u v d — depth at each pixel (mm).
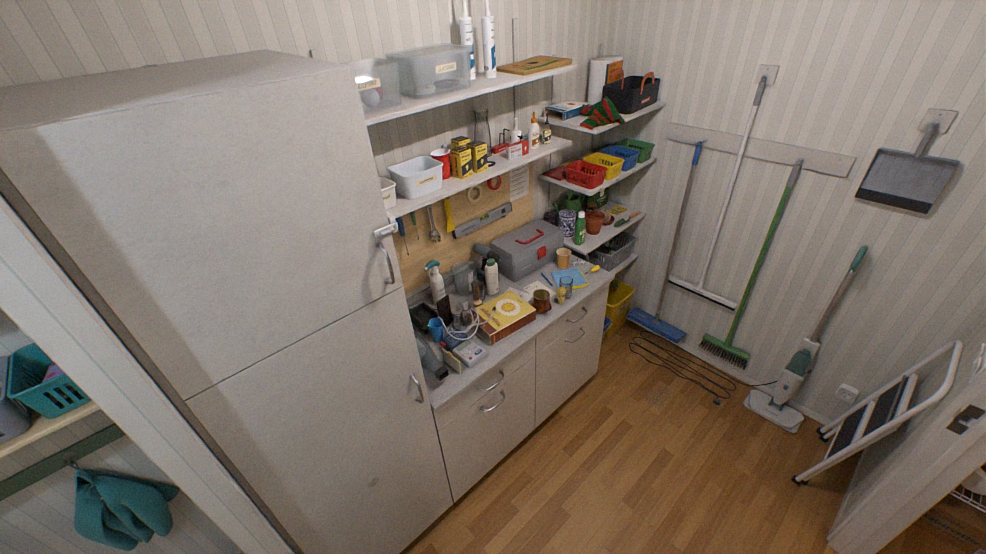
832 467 2218
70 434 1326
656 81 2186
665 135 2380
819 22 1698
